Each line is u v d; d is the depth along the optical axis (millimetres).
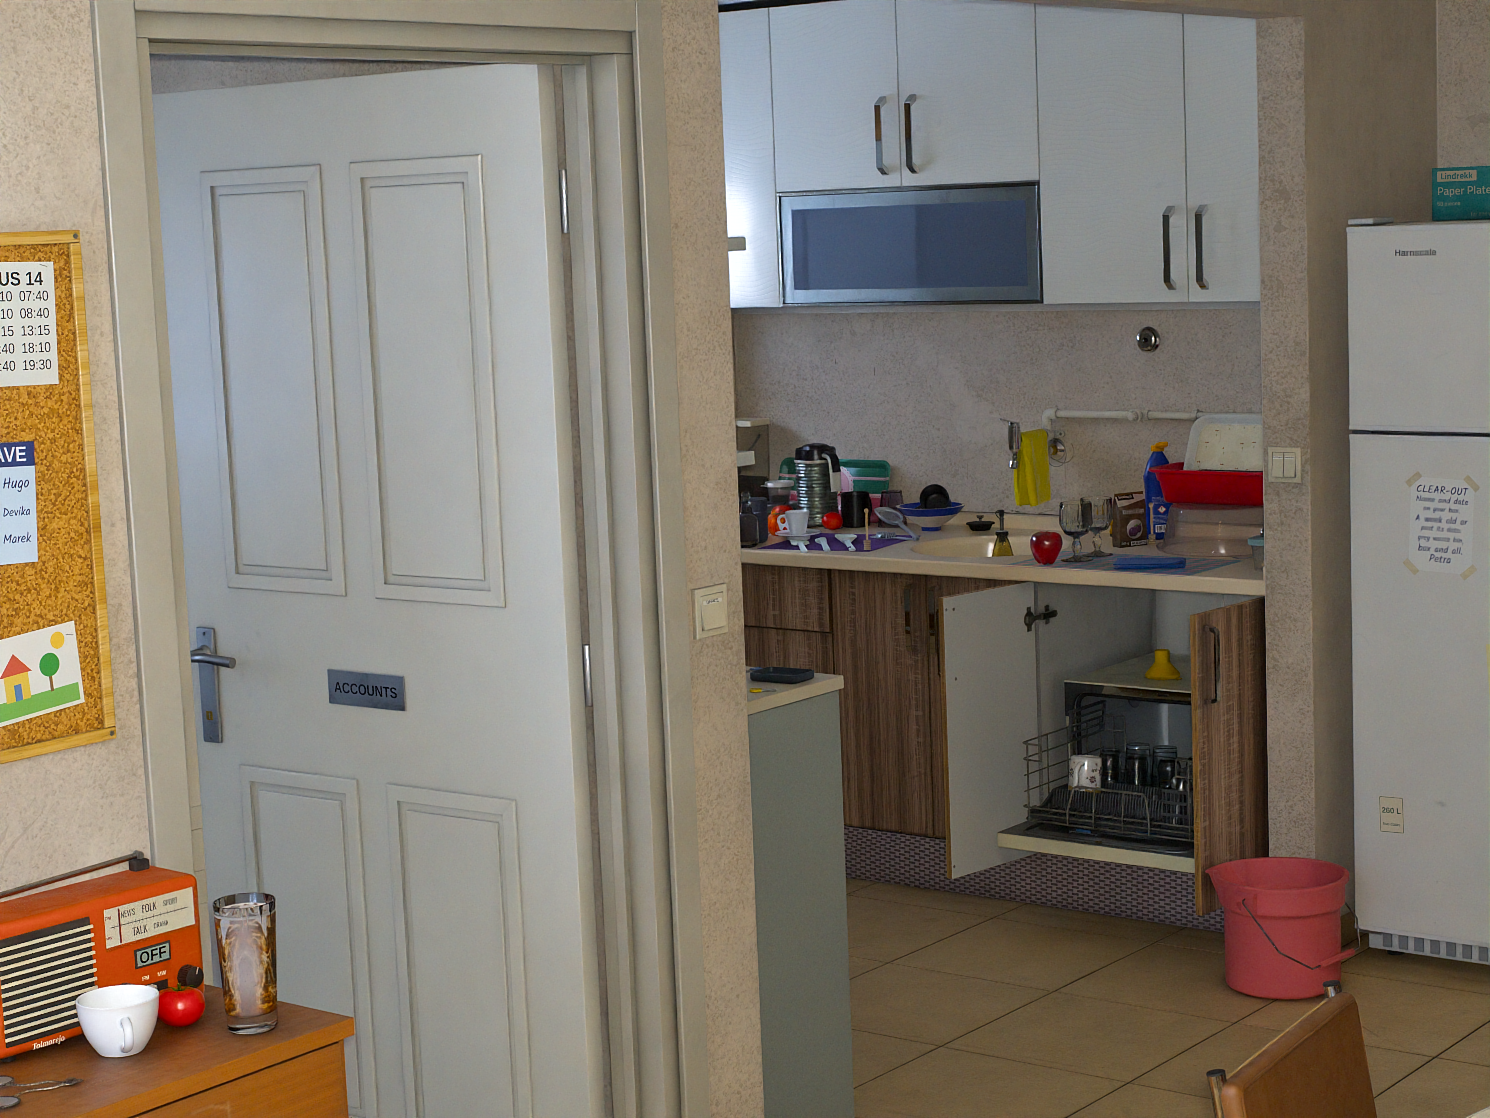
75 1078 2945
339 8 3603
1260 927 5807
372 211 4363
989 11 6913
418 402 4357
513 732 4333
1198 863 6052
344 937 4624
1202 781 6032
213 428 4660
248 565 4650
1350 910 6034
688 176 4227
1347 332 6142
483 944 4429
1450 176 5998
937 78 7038
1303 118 5922
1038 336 7262
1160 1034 5665
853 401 7675
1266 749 6234
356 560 4494
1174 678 6629
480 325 4253
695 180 4241
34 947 3032
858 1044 5681
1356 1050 3194
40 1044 3049
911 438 7566
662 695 4233
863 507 7512
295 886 4681
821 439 7764
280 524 4585
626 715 4242
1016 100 6897
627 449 4169
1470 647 5864
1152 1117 5157
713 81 4265
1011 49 6887
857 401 7667
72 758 3325
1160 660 6650
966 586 6758
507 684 4327
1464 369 5790
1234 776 6134
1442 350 5816
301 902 4677
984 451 7419
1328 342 6066
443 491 4350
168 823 3435
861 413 7663
